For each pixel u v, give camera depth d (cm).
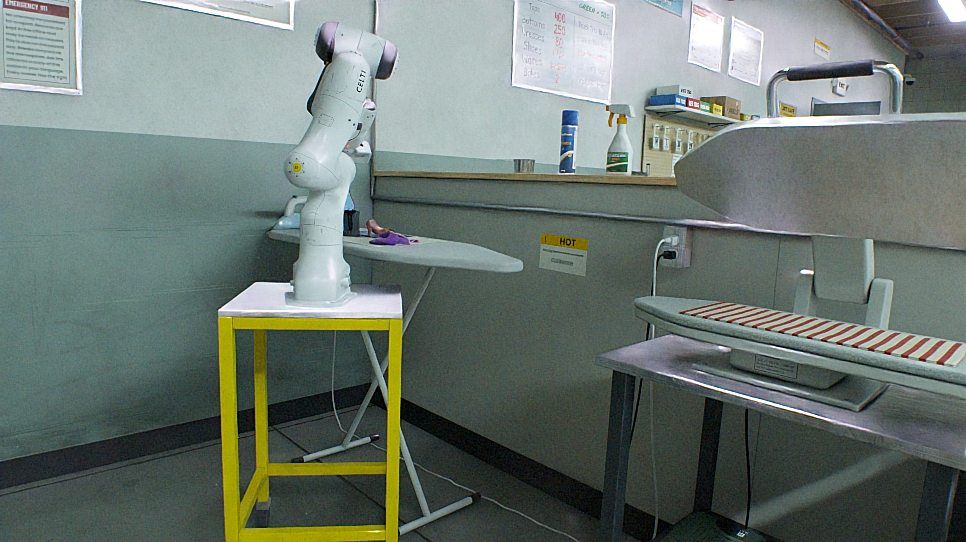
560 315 206.5
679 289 173.5
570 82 370.1
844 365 95.6
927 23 739.9
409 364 272.3
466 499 203.7
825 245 127.1
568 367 205.3
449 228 246.2
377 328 145.1
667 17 435.1
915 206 107.2
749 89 539.4
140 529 180.9
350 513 197.1
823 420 94.2
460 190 239.9
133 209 216.3
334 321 143.4
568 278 203.0
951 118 96.7
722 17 488.7
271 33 242.5
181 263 230.2
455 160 316.6
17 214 192.3
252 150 243.5
